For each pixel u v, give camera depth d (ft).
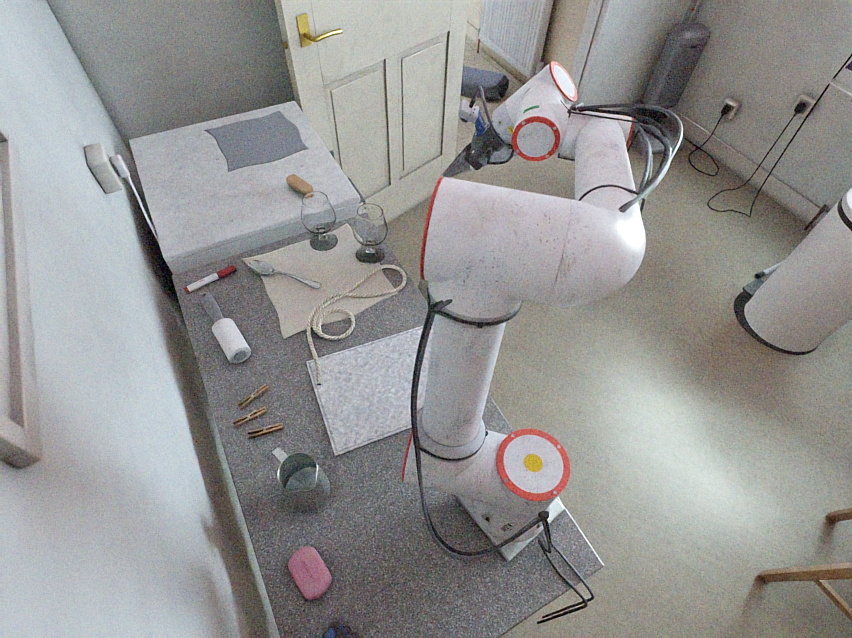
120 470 1.964
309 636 2.624
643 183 1.928
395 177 7.916
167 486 2.437
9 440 1.226
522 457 2.476
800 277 6.427
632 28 8.810
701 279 8.002
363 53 5.998
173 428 2.975
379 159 7.402
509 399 6.586
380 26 5.941
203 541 2.642
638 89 10.138
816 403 6.696
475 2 12.044
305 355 3.675
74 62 4.918
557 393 6.663
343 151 6.764
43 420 1.547
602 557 5.450
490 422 3.397
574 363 6.959
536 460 2.468
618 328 7.354
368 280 4.134
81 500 1.574
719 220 8.883
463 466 2.436
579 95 9.516
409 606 2.722
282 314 3.891
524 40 10.541
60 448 1.578
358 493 3.081
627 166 2.102
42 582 1.227
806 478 6.062
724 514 5.771
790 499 5.901
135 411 2.429
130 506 1.918
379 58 6.224
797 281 6.479
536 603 2.750
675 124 10.518
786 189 8.988
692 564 5.436
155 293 4.137
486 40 11.694
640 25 8.850
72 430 1.707
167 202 4.590
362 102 6.482
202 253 4.335
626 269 1.613
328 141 6.434
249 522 2.958
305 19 5.178
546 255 1.547
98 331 2.379
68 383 1.827
